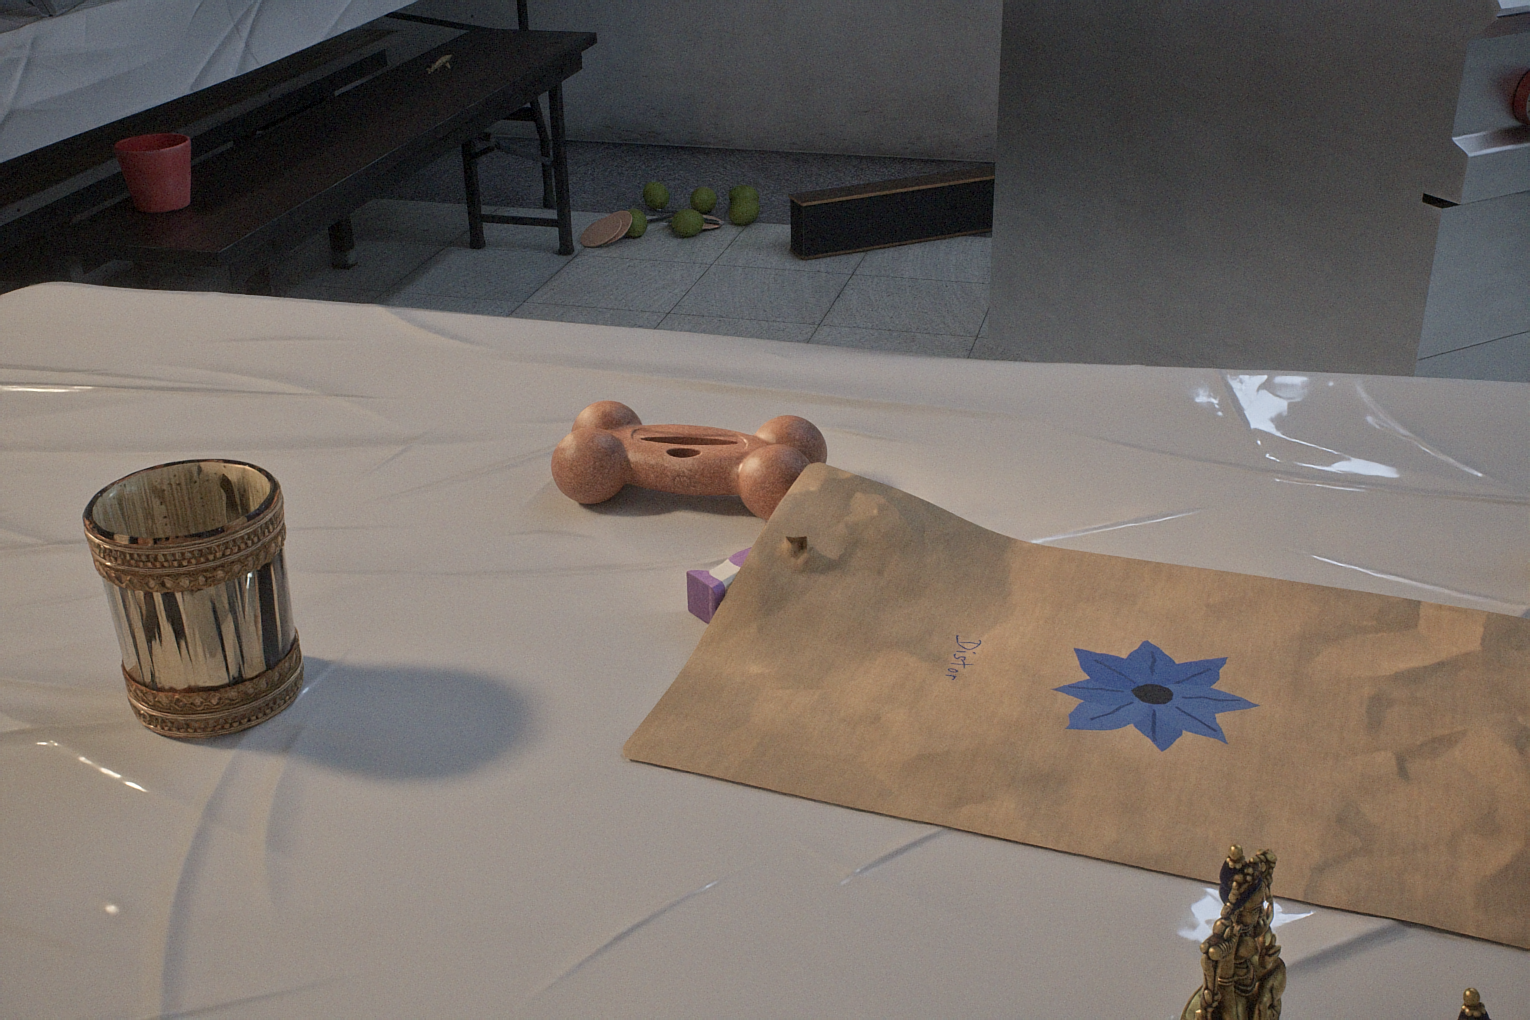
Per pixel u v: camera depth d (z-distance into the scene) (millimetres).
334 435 1034
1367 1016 584
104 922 637
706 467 918
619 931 628
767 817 689
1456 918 623
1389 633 804
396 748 736
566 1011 592
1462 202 1887
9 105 2021
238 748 738
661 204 3956
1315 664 782
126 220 2473
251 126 3196
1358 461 972
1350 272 2054
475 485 968
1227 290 2254
